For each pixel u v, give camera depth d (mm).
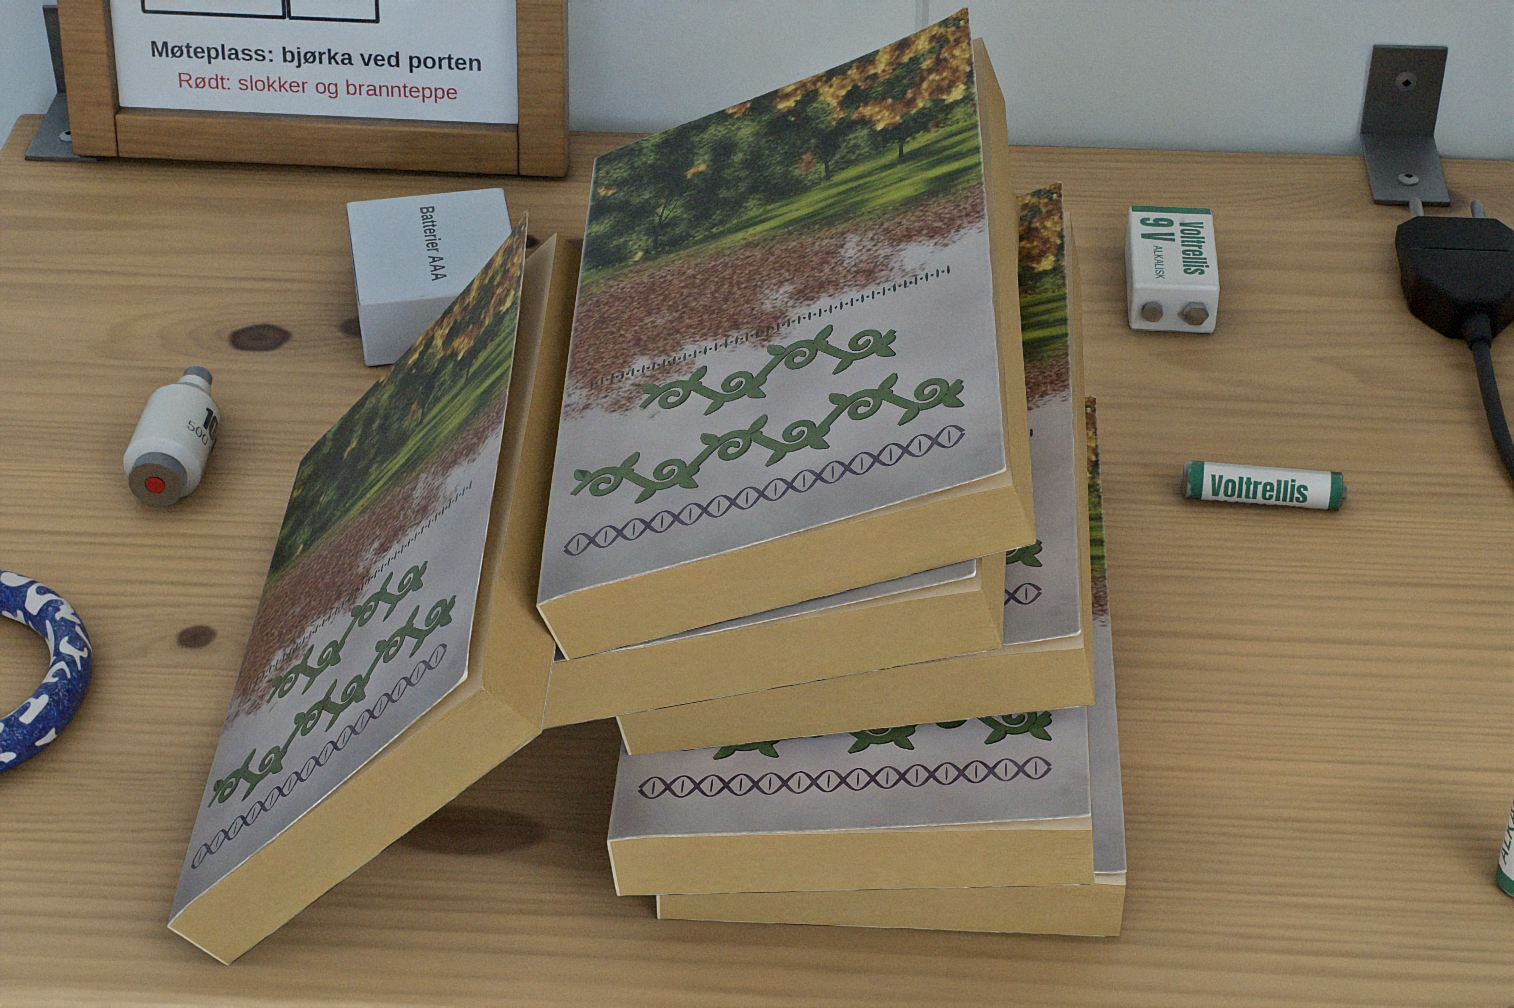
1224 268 857
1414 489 770
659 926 640
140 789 675
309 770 611
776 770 623
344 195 889
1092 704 614
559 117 883
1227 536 753
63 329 829
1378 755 686
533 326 681
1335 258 861
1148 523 758
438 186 893
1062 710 624
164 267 856
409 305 803
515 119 892
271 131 891
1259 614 728
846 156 674
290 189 892
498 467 641
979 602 586
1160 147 928
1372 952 634
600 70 922
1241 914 644
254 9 879
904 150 665
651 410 631
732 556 586
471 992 624
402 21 878
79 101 890
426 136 889
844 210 658
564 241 708
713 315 649
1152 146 928
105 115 891
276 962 631
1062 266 704
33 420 794
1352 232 873
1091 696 612
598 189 713
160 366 815
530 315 687
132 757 684
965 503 574
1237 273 854
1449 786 677
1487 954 634
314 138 891
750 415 615
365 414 730
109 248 864
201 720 695
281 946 635
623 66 921
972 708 617
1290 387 807
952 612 589
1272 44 902
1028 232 719
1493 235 845
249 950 634
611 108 931
